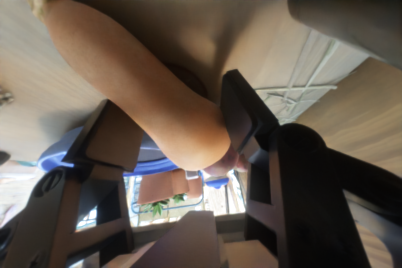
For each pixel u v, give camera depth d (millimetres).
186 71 71
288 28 59
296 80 97
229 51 65
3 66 52
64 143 80
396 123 84
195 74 74
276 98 116
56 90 67
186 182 376
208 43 59
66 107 80
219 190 2279
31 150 123
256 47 65
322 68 90
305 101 133
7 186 1356
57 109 80
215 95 96
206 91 90
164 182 249
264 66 78
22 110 76
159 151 187
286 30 60
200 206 5547
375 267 127
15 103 70
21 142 107
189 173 308
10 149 114
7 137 97
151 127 52
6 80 58
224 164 126
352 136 113
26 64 53
